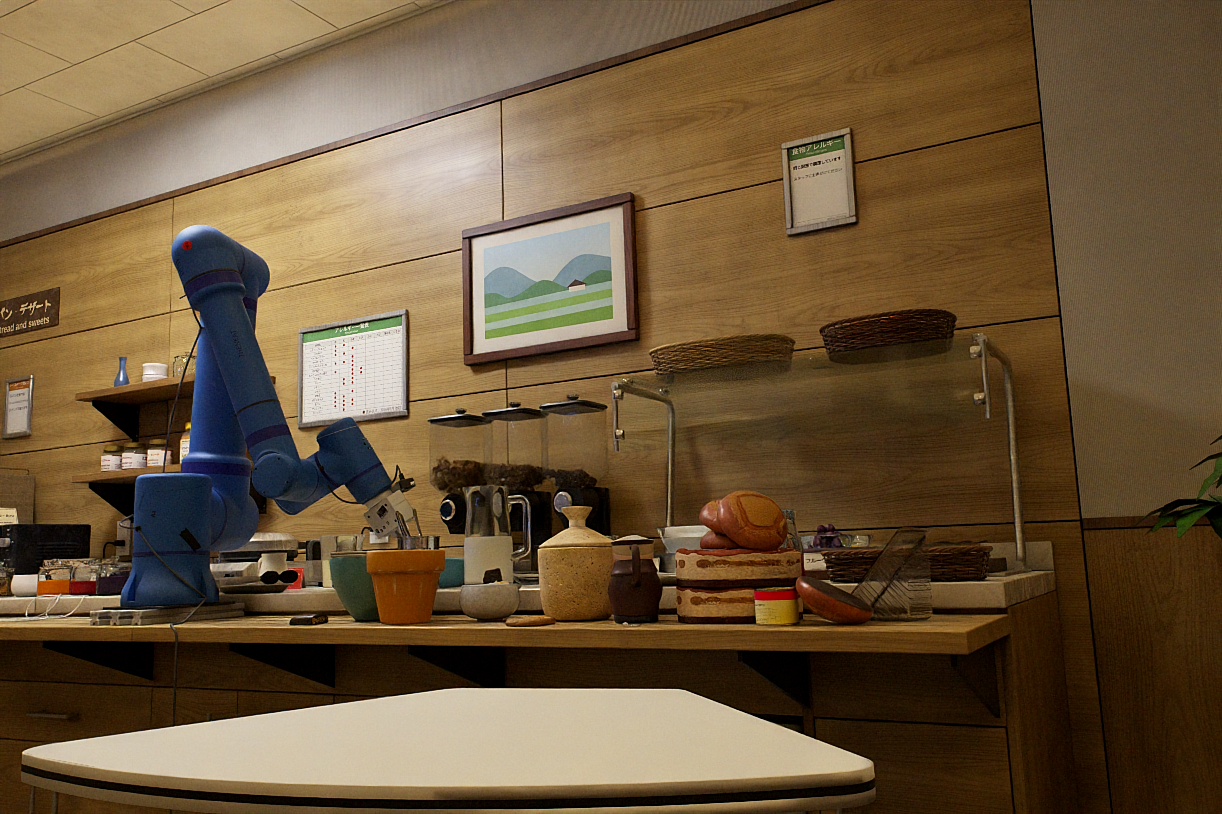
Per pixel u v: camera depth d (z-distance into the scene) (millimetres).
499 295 2903
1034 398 2185
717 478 2524
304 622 1906
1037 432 2174
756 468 2477
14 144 4091
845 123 2462
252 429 2292
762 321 2511
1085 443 2126
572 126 2858
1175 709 1998
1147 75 2147
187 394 3467
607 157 2789
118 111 3828
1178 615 2012
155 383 3316
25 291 4080
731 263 2570
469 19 3089
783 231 2510
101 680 2628
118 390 3405
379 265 3161
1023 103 2264
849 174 2431
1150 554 2047
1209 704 1971
